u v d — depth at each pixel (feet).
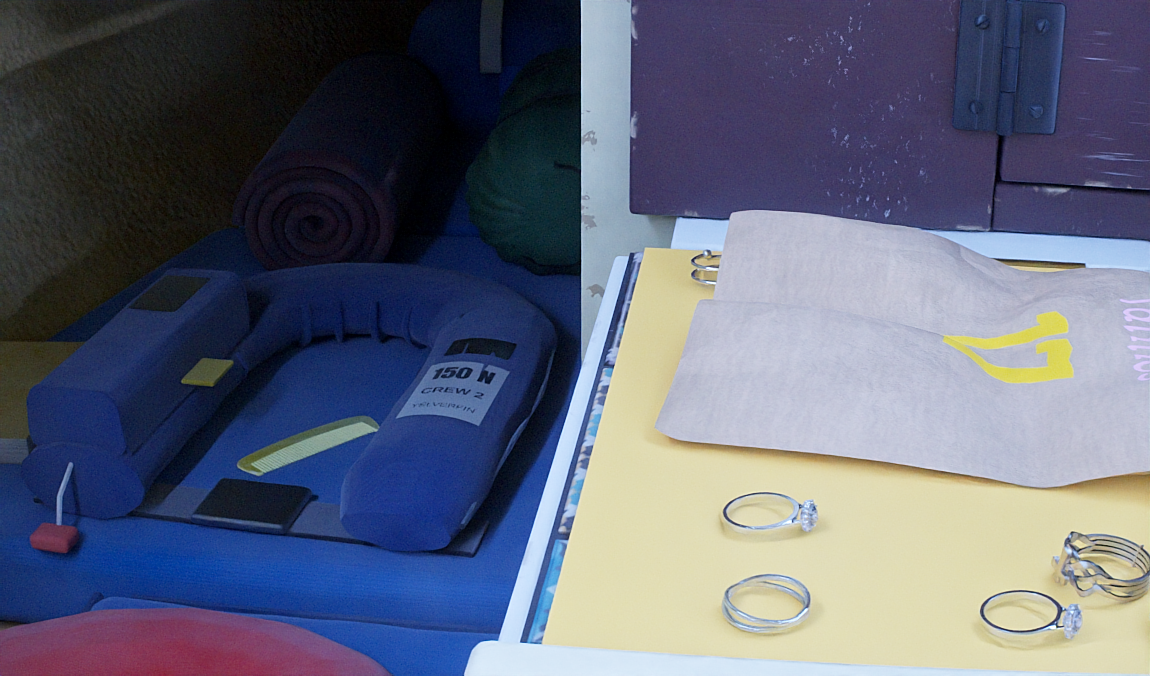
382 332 4.382
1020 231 1.924
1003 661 1.087
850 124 1.890
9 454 3.755
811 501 1.254
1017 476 1.326
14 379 4.046
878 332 1.523
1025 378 1.495
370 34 6.993
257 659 2.722
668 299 1.705
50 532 3.383
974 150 1.882
